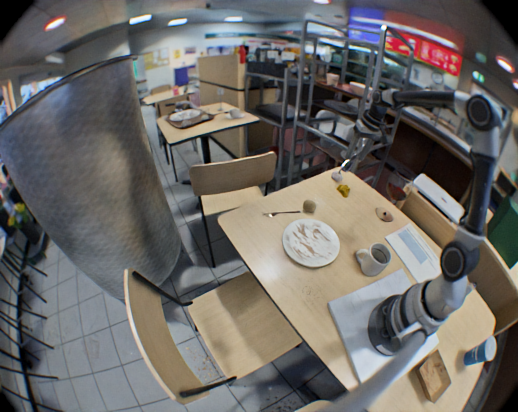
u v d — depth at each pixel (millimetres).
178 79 6503
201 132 1254
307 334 445
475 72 1202
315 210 753
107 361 806
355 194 829
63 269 1223
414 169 2012
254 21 5832
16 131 179
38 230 1336
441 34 1052
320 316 478
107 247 589
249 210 747
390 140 417
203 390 359
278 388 836
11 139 177
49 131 265
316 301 510
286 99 1253
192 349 985
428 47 1808
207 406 734
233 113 1405
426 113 2484
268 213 738
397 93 324
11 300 651
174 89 2233
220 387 830
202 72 2105
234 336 685
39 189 319
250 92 1703
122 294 793
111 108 413
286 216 729
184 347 988
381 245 538
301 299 515
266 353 639
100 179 469
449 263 231
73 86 261
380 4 1202
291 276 566
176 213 1759
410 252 602
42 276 1107
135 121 553
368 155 1241
